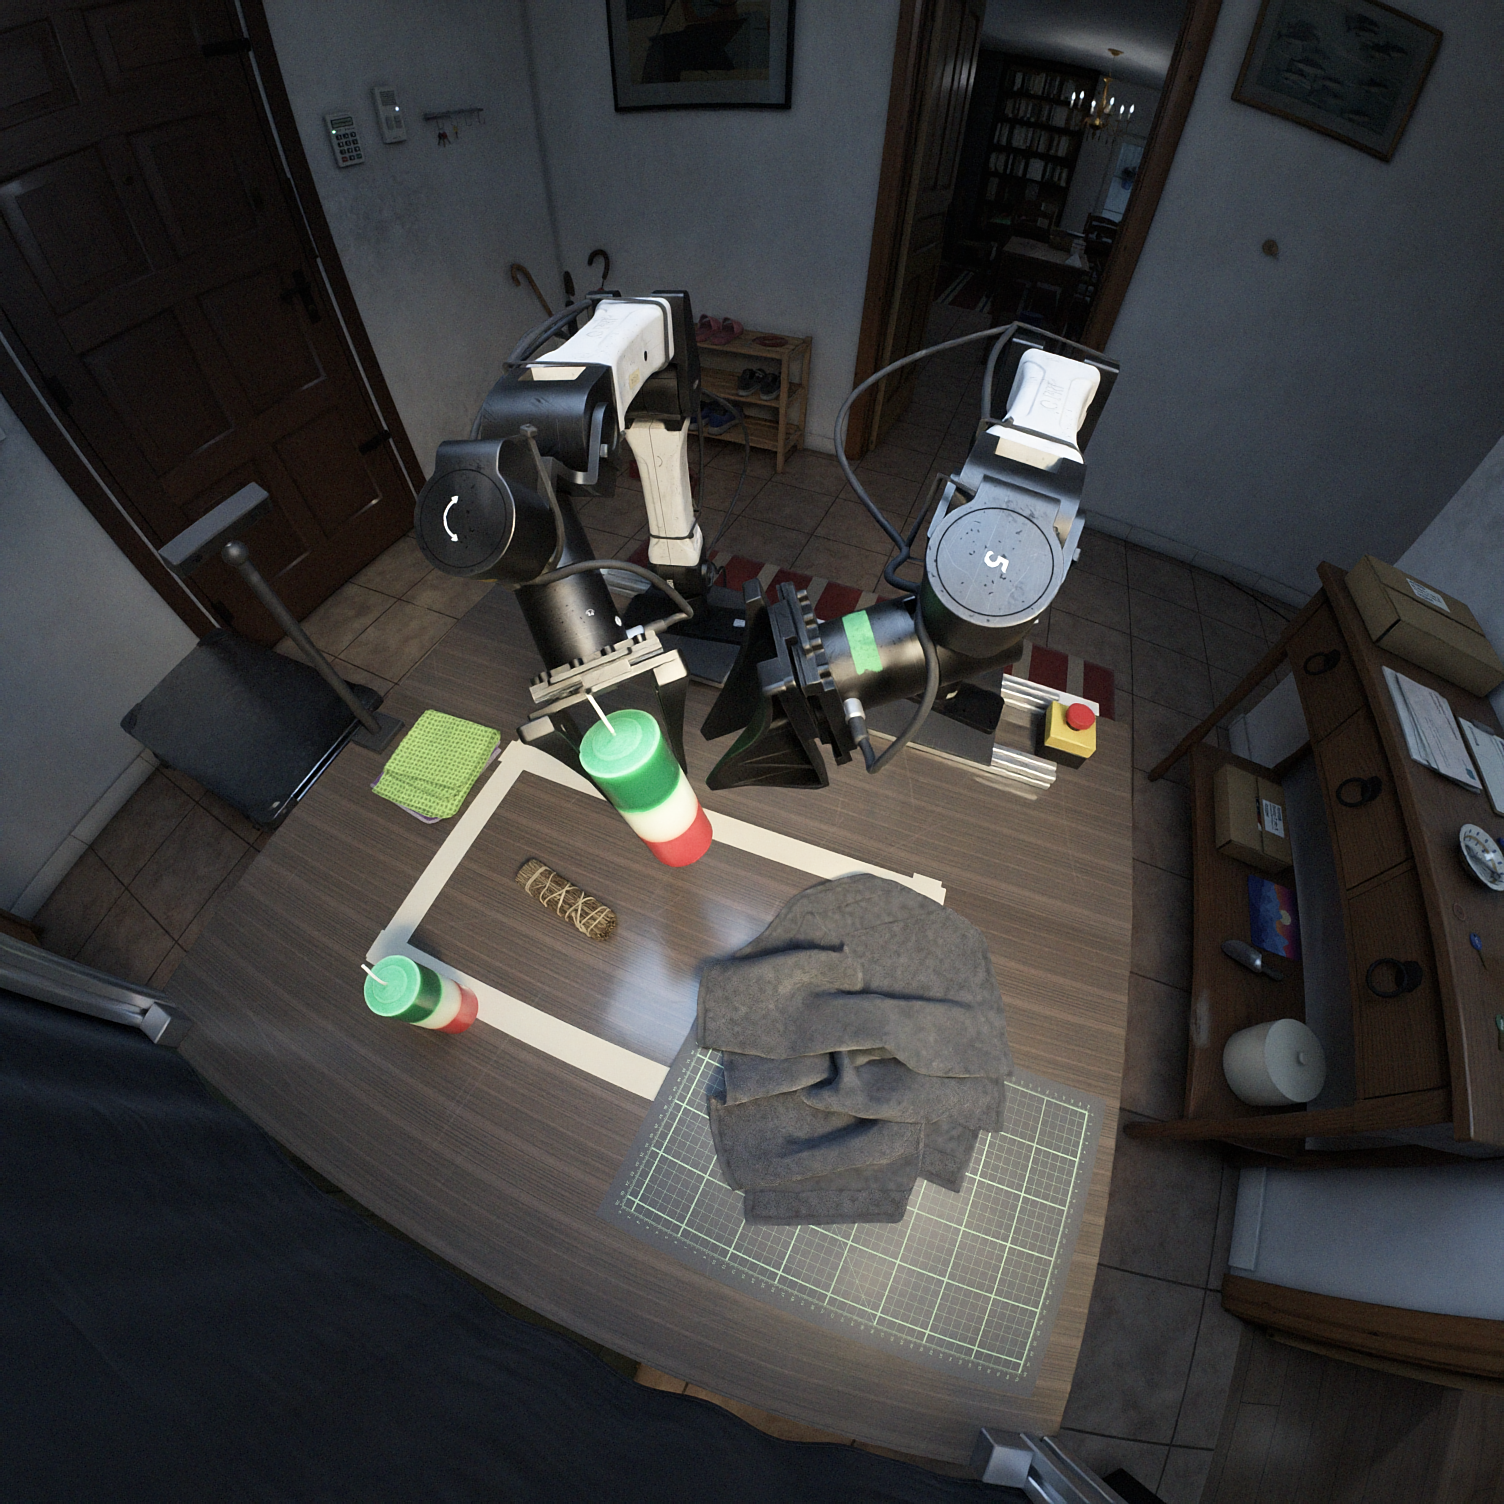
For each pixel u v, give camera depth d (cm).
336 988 54.7
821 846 67.9
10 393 76.8
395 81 122.3
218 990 52.8
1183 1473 63.2
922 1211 45.7
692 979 58.3
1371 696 75.8
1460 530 88.8
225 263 112.2
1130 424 200.2
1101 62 359.0
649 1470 25.3
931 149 169.0
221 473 140.4
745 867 66.0
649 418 51.0
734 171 179.3
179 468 127.4
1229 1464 62.4
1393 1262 55.4
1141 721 174.3
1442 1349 38.8
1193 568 230.1
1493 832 58.7
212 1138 37.7
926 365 355.9
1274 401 167.2
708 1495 23.9
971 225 584.8
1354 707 82.2
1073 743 71.9
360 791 69.4
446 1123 48.3
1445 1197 53.0
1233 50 92.9
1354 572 89.5
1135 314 169.0
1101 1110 50.6
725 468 254.4
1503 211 81.5
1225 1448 64.7
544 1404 28.1
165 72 68.4
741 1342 39.2
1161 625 204.0
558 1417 27.4
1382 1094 52.3
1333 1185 75.0
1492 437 129.8
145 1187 26.3
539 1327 38.4
